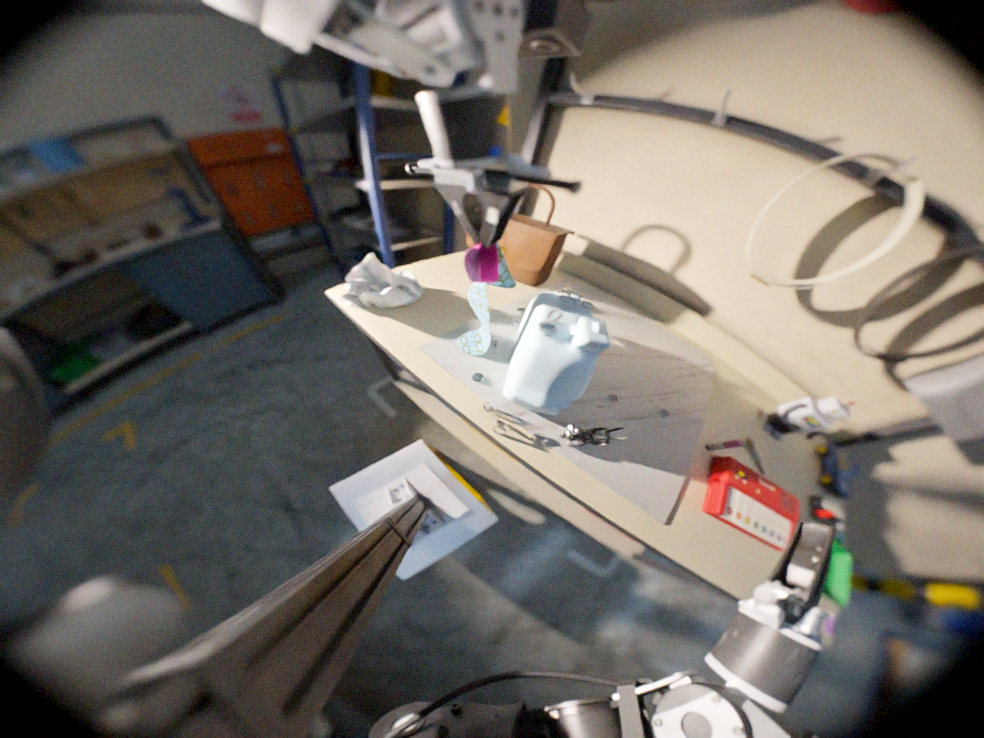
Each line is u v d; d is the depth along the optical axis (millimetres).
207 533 505
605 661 347
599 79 221
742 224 298
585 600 564
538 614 521
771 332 383
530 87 297
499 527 787
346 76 405
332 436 956
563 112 323
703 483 264
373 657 326
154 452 641
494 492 896
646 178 357
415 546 413
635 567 666
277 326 1368
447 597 553
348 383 1167
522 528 792
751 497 218
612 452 291
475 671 326
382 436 1003
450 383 342
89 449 486
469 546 717
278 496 711
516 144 457
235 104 500
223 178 800
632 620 481
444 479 546
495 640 432
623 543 603
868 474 261
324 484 798
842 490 203
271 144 800
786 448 318
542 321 240
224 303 1150
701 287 454
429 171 150
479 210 183
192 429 788
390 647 369
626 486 256
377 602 99
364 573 122
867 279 177
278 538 590
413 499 428
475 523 474
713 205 312
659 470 275
